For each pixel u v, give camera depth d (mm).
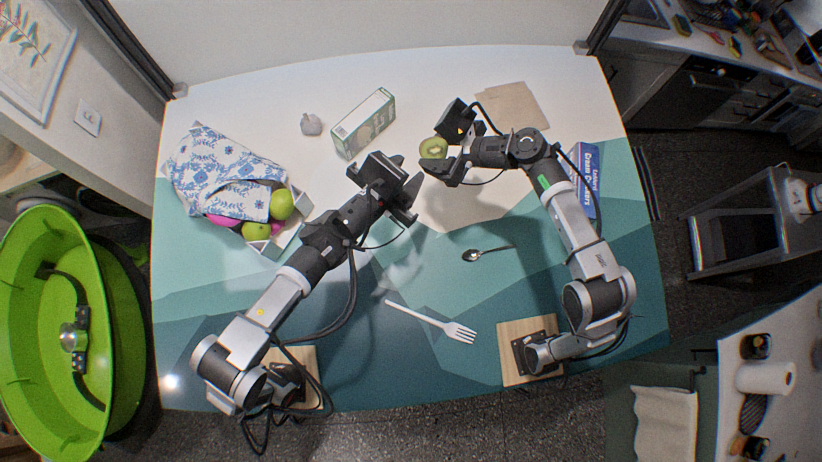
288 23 879
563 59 1065
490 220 934
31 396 1096
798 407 770
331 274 898
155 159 1196
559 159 978
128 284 1401
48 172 977
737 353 847
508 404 1669
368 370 844
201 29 815
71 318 1412
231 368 432
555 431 1629
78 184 1254
